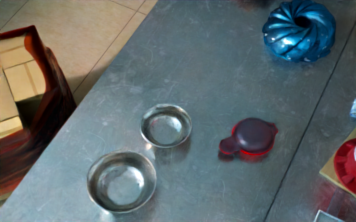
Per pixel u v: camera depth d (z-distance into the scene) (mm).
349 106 1647
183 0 1887
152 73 1708
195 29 1813
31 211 1447
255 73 1713
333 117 1624
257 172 1519
